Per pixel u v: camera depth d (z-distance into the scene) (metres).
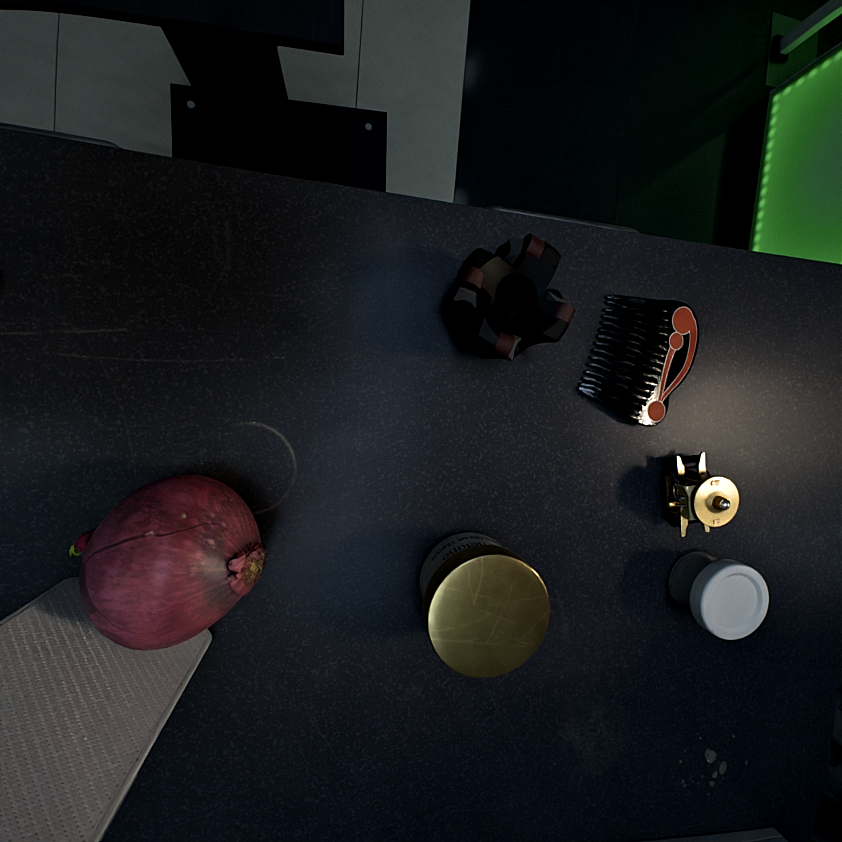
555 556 0.258
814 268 0.273
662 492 0.267
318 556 0.235
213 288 0.218
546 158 1.183
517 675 0.259
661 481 0.266
